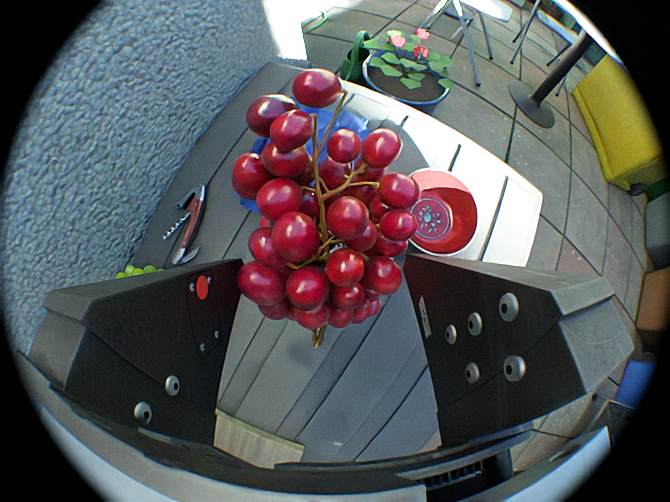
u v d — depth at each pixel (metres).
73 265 0.205
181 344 0.058
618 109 0.517
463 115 0.917
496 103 0.922
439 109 0.926
